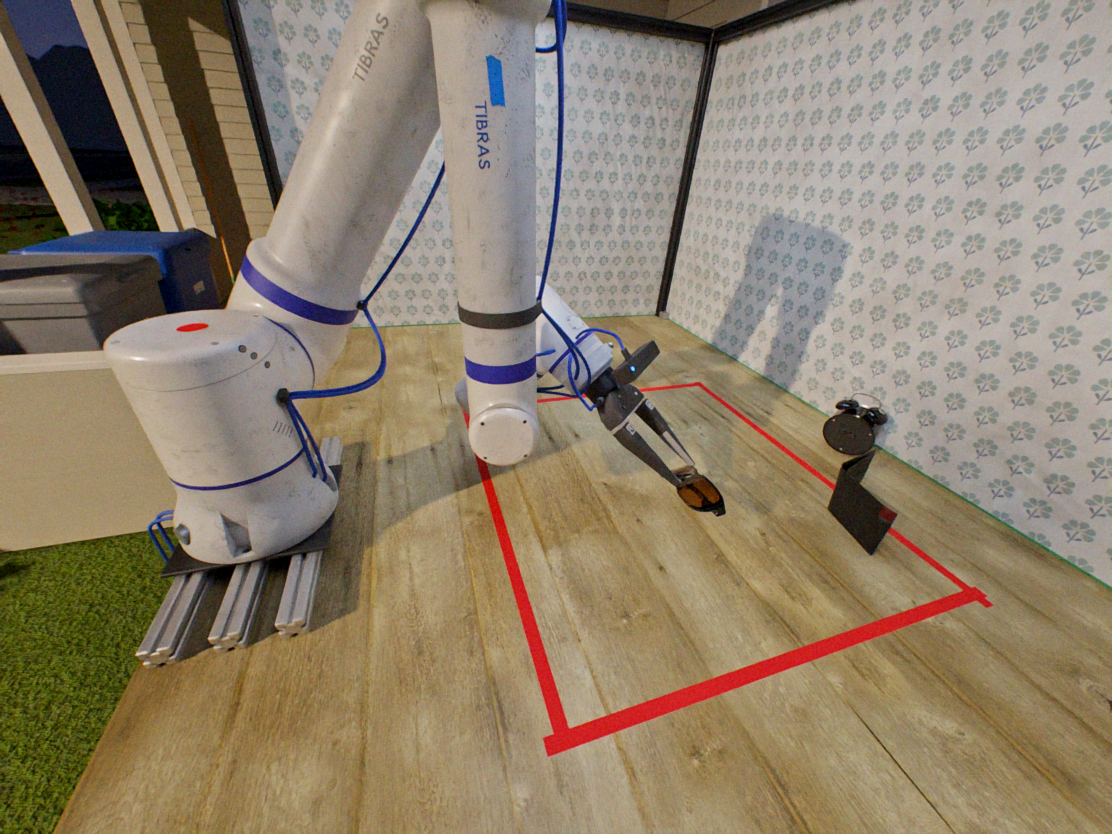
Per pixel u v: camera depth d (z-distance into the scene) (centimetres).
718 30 122.6
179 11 306.6
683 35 122.8
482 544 64.6
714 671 50.1
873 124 88.5
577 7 112.5
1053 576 65.6
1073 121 62.4
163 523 175.9
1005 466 74.1
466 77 38.4
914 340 85.6
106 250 189.6
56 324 147.9
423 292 140.6
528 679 48.1
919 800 40.6
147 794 37.9
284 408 53.5
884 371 91.7
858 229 93.7
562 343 66.4
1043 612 59.8
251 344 47.4
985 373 75.4
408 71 47.4
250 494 52.9
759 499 77.3
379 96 48.0
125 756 40.1
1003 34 68.5
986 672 51.8
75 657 131.6
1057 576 65.6
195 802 37.6
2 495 152.1
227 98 336.3
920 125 80.6
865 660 52.3
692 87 133.2
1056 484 68.3
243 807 37.5
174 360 42.8
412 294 139.9
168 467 49.9
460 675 48.1
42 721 116.9
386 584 57.7
